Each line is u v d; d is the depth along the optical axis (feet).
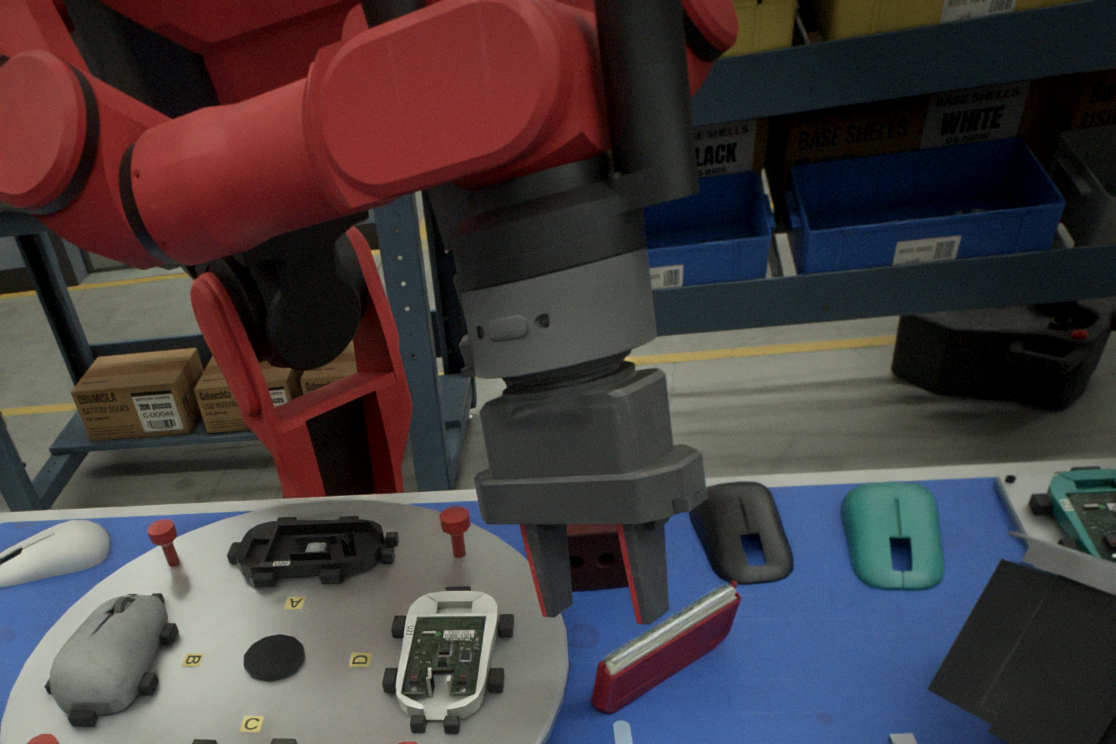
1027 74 4.798
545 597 1.777
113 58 2.484
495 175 1.411
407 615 2.207
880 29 4.787
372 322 3.276
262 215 1.648
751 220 6.257
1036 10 4.608
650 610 1.646
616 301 1.432
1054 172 5.708
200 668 2.272
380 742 1.993
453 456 7.576
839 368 8.204
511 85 1.281
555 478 1.597
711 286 5.773
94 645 2.208
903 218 5.979
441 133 1.348
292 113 1.530
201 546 2.646
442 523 2.321
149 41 2.324
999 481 2.343
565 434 1.552
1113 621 1.496
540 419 1.570
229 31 2.280
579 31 1.345
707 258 5.676
